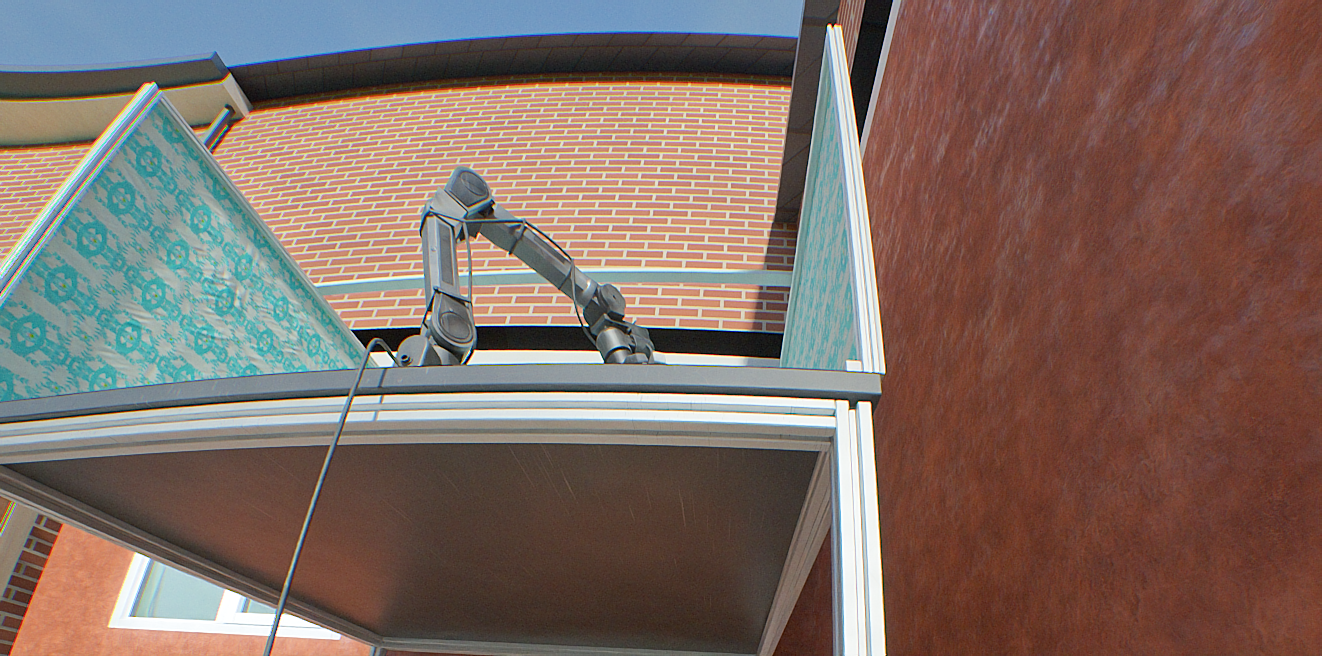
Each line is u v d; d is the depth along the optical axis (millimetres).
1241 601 315
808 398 507
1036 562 560
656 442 536
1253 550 306
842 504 471
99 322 774
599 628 1414
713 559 919
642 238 2431
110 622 1905
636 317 2272
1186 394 358
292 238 2482
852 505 471
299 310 1235
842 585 449
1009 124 592
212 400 525
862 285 545
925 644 867
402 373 517
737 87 2874
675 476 664
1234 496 320
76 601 1926
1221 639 330
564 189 2554
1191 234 341
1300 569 274
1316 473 263
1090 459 472
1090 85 435
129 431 524
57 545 2006
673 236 2436
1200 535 349
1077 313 486
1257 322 295
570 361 2259
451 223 636
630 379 505
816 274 941
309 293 1259
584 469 657
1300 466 273
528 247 742
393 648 1648
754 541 838
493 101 2842
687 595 1113
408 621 1445
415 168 2639
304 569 1059
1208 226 325
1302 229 258
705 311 2284
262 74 2797
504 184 2574
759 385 500
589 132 2717
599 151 2657
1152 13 350
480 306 2298
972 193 707
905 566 980
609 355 848
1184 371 359
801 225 1076
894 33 1045
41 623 1897
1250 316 300
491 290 2329
